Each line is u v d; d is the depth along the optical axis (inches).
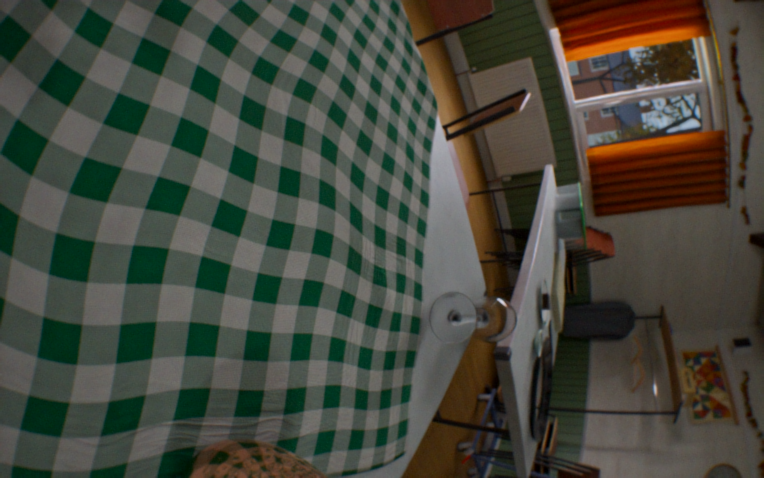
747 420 60.30
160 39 6.85
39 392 4.12
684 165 84.24
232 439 6.92
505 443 102.95
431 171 19.15
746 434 57.02
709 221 87.15
